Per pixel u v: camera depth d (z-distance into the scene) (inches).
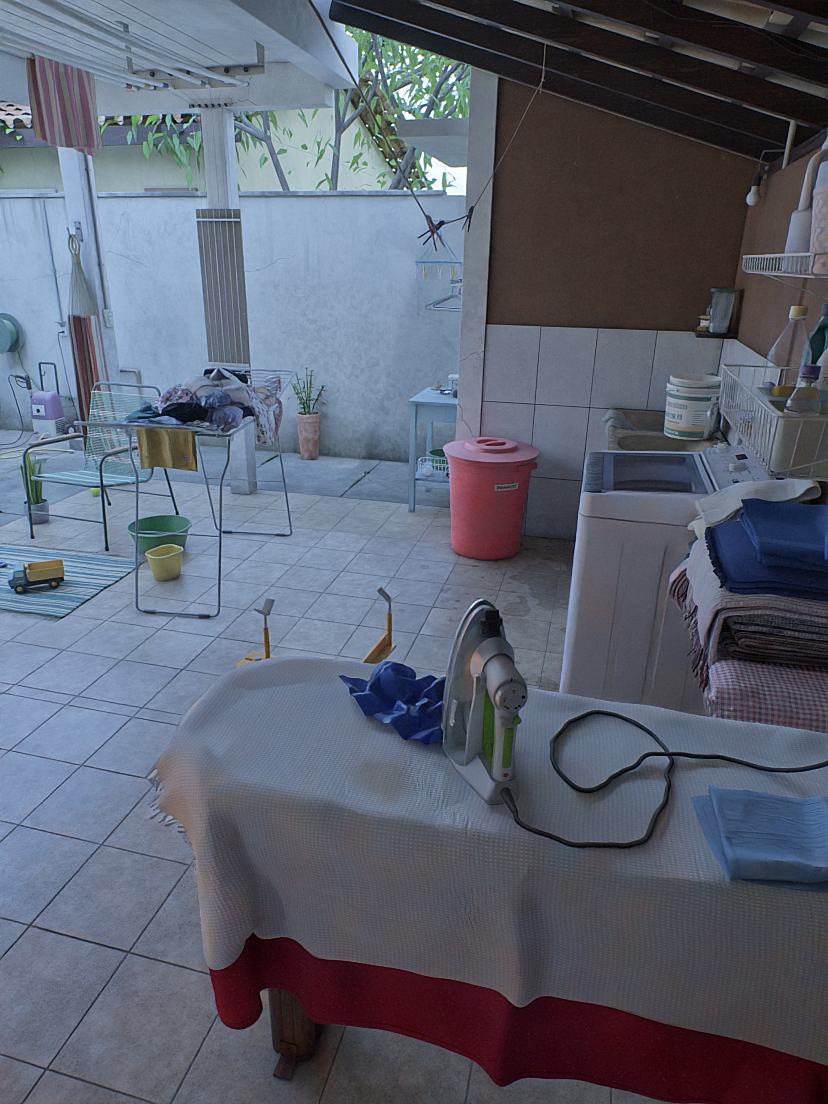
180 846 86.04
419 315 230.09
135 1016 66.76
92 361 202.62
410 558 169.78
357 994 46.65
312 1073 62.30
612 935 39.27
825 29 82.91
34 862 83.43
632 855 39.27
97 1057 63.30
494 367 171.53
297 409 252.25
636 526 94.30
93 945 73.54
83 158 191.53
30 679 119.21
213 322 195.62
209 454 255.76
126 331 258.43
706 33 88.12
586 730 49.68
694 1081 41.96
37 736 105.19
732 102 122.98
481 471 159.54
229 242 186.69
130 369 262.25
